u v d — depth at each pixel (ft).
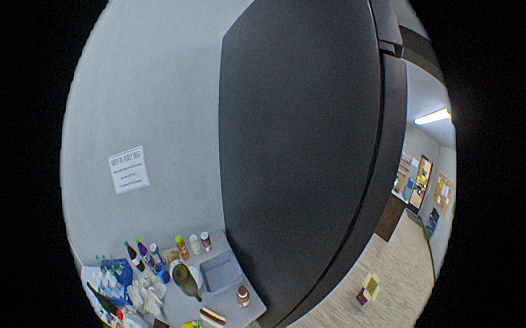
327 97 0.539
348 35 0.317
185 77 1.612
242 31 1.069
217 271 1.952
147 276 1.192
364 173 0.430
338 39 0.374
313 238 0.748
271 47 0.786
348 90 0.428
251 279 2.048
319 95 0.577
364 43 0.263
